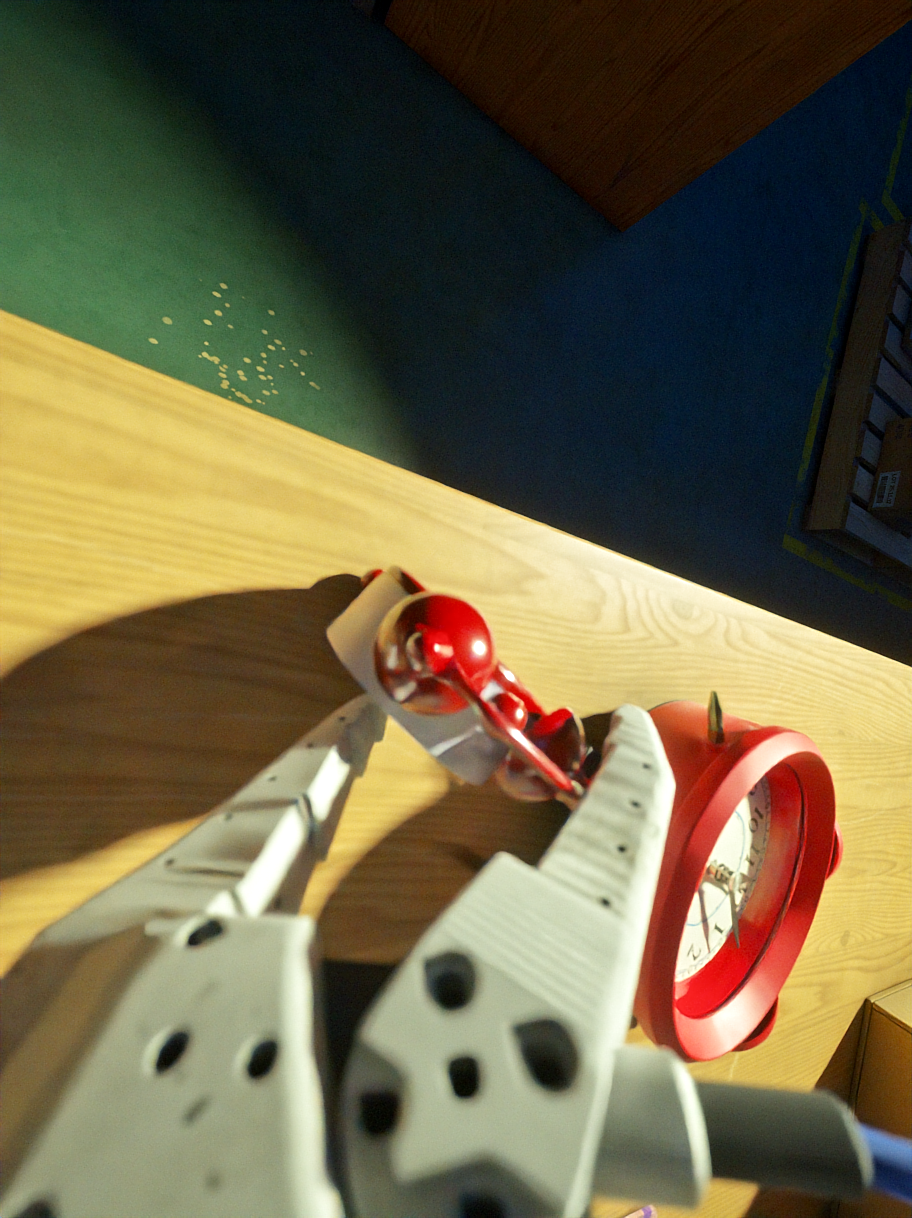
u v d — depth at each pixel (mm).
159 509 125
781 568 1782
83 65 761
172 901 67
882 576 2157
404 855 167
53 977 57
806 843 206
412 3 921
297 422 947
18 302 746
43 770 118
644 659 216
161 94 808
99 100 772
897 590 2238
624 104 999
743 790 152
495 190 1109
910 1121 327
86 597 119
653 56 912
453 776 174
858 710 316
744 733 174
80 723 121
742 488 1633
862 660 313
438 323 1069
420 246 1036
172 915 56
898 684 341
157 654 127
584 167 1146
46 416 113
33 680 116
